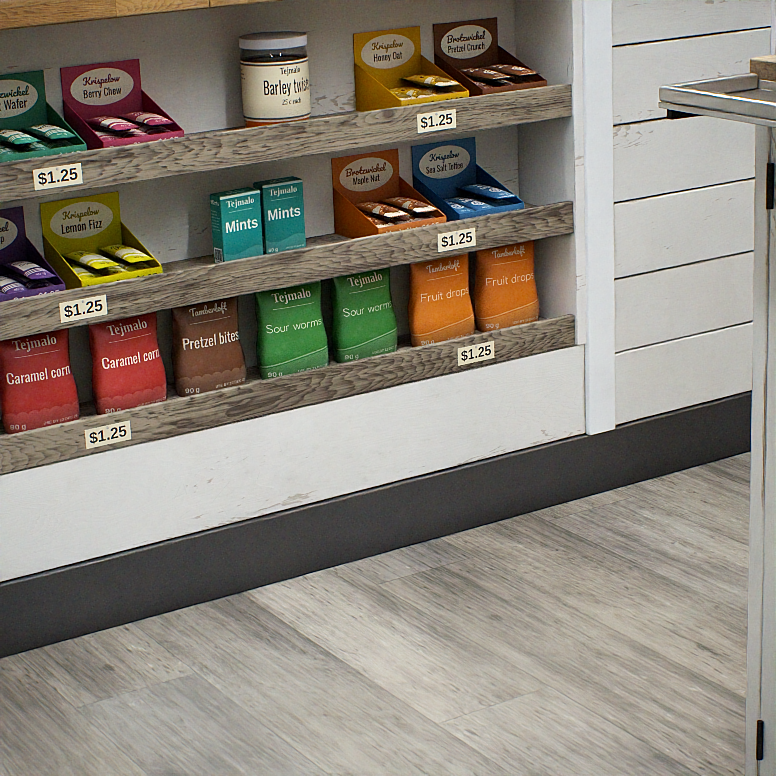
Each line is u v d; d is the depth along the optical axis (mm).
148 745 2462
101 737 2488
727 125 3249
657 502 3221
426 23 3056
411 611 2834
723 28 3194
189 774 2384
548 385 3167
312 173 3007
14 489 2691
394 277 3135
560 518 3169
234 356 2900
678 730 2442
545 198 3169
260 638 2764
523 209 3059
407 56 3046
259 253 2871
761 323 1888
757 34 3237
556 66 3074
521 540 3083
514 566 2982
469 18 3098
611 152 3110
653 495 3253
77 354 2861
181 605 2874
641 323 3247
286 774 2374
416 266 3047
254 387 2862
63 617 2771
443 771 2365
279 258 2834
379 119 2871
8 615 2722
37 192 2605
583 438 3224
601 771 2348
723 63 3211
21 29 2698
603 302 3174
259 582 2940
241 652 2721
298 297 2935
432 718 2503
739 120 1682
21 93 2715
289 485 2938
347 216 3005
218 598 2909
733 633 2713
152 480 2807
